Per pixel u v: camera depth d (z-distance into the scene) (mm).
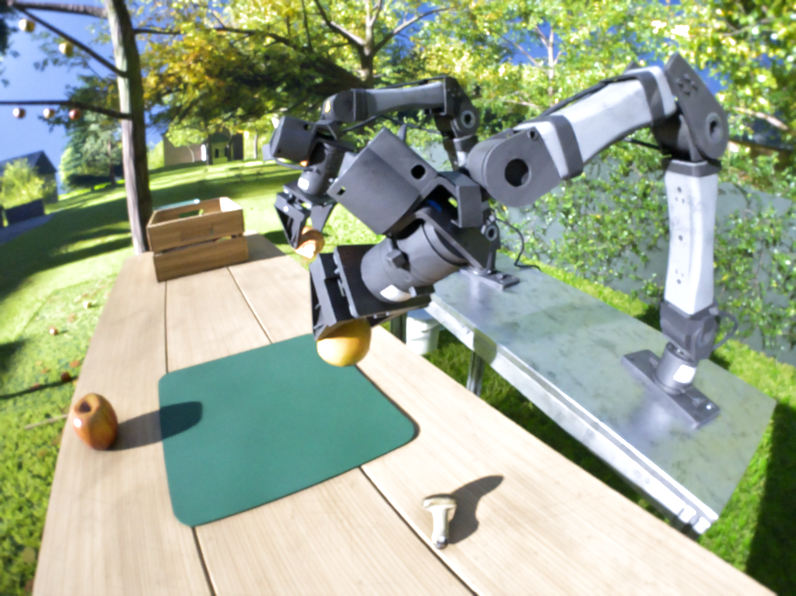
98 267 3431
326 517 301
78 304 2441
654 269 2491
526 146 255
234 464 347
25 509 692
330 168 582
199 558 232
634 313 2439
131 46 1471
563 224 2974
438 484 345
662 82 230
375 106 566
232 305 746
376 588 232
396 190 260
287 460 363
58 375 1481
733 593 157
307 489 332
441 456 383
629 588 199
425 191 268
